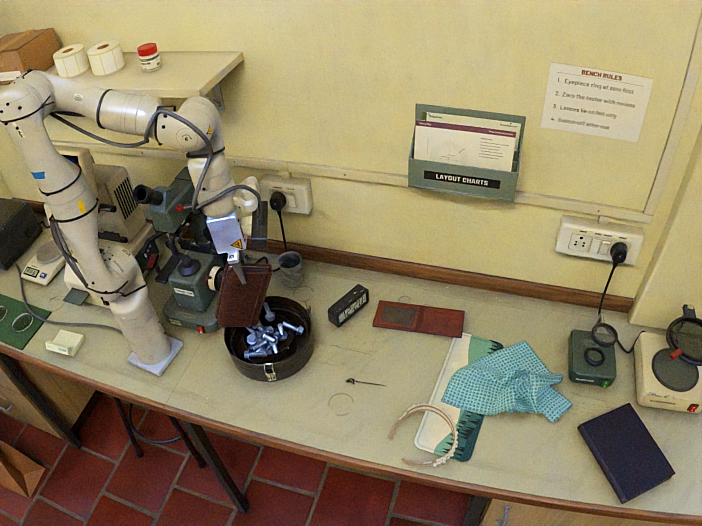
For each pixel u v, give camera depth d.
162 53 1.178
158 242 1.533
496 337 1.286
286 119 1.233
